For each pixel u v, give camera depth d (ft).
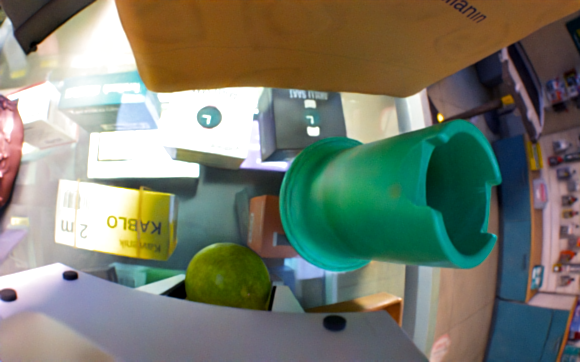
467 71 6.493
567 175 4.204
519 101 2.695
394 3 0.273
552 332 3.384
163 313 0.168
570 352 2.624
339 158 0.422
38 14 0.248
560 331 3.154
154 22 0.239
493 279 5.755
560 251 4.428
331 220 0.388
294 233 0.480
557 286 4.259
